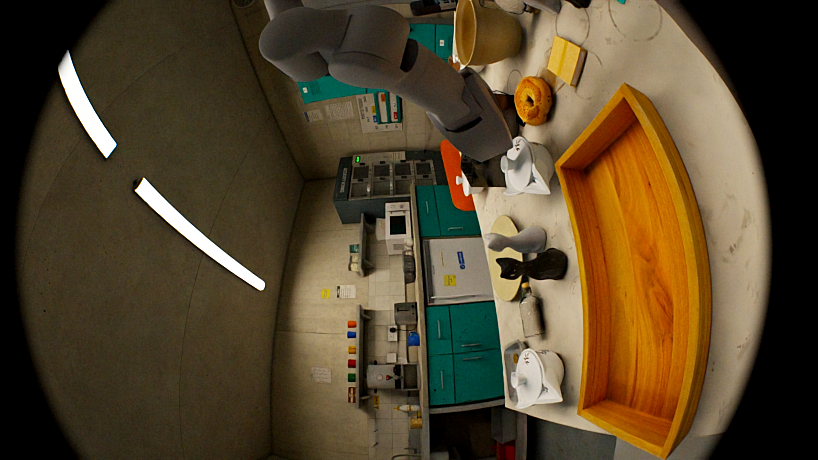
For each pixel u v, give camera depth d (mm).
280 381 1965
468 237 1931
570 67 182
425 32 1210
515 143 321
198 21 705
